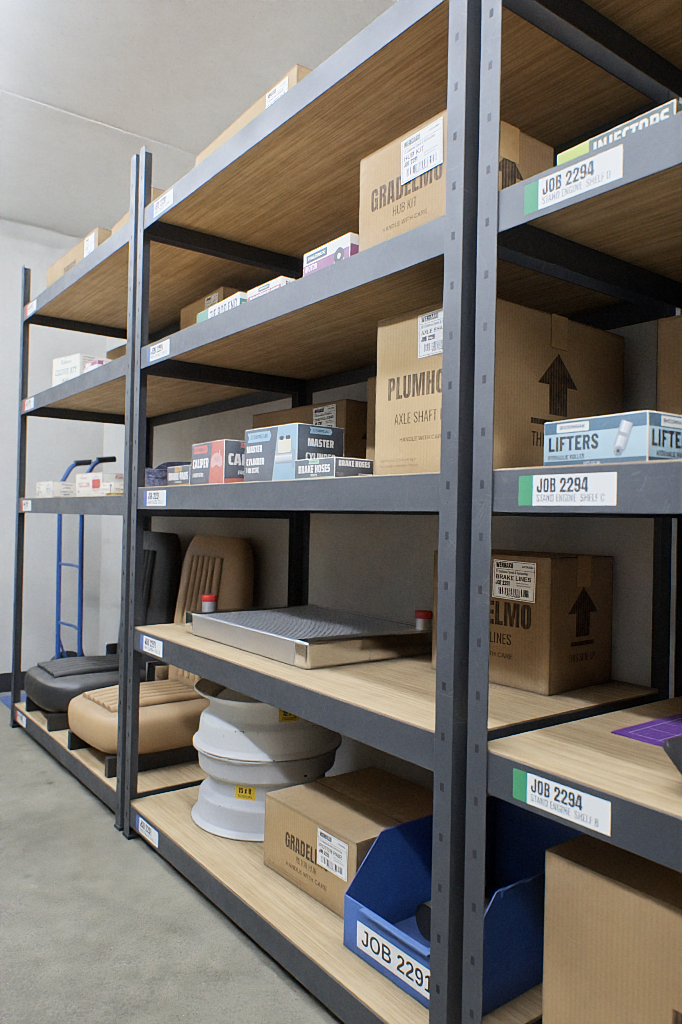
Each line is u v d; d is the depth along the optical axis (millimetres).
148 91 2631
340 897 1550
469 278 1135
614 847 1080
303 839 1655
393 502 1243
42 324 3288
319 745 1981
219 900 1694
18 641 3240
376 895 1494
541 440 1329
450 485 1133
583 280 1309
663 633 1463
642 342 1539
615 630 1574
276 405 2679
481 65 1101
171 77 2543
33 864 1965
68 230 3946
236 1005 1417
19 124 2874
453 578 1124
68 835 2146
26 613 3880
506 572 1481
